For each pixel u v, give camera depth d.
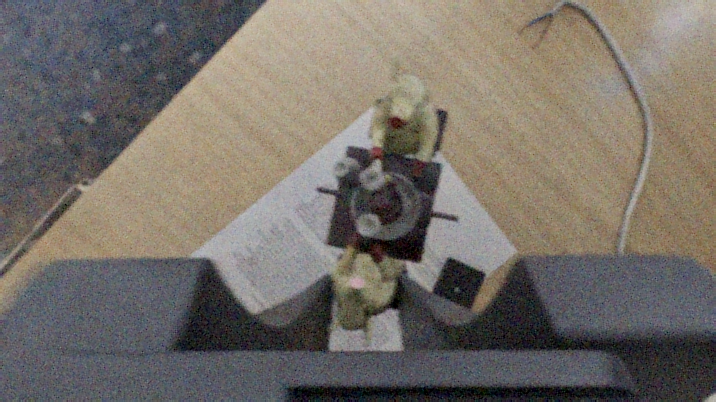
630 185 0.435
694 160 0.441
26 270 0.381
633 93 0.430
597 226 0.433
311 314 0.104
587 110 0.426
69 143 1.183
